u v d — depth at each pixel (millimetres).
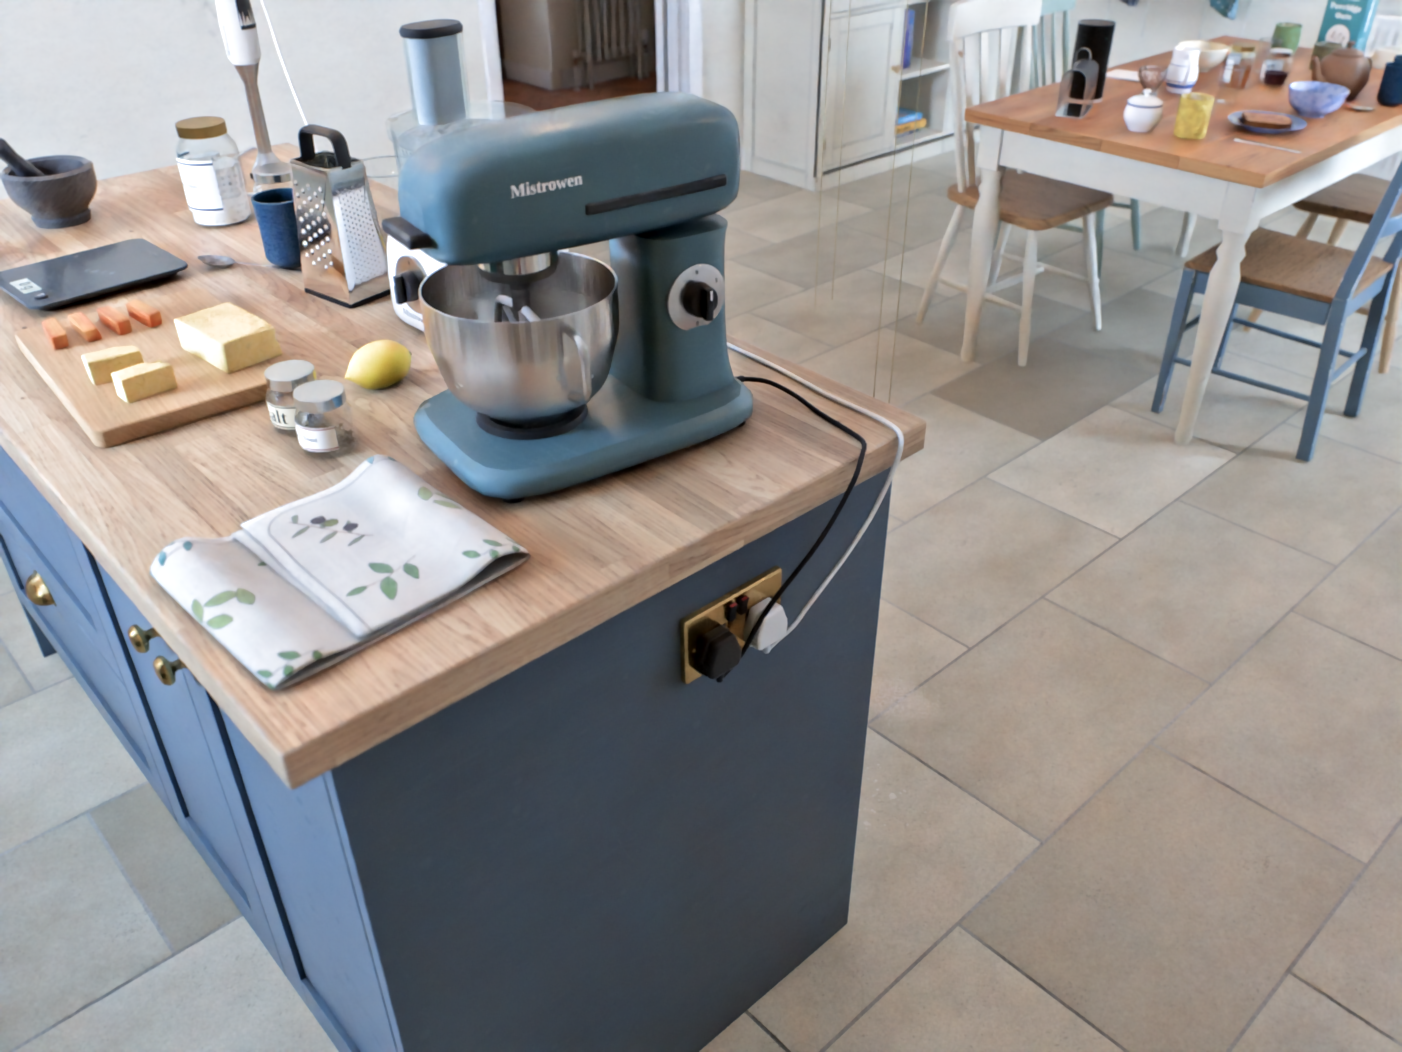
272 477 1227
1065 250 4379
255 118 2047
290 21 3642
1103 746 2163
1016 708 2250
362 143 3972
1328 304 2846
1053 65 4153
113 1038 1670
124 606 1441
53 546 1707
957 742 2172
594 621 1069
